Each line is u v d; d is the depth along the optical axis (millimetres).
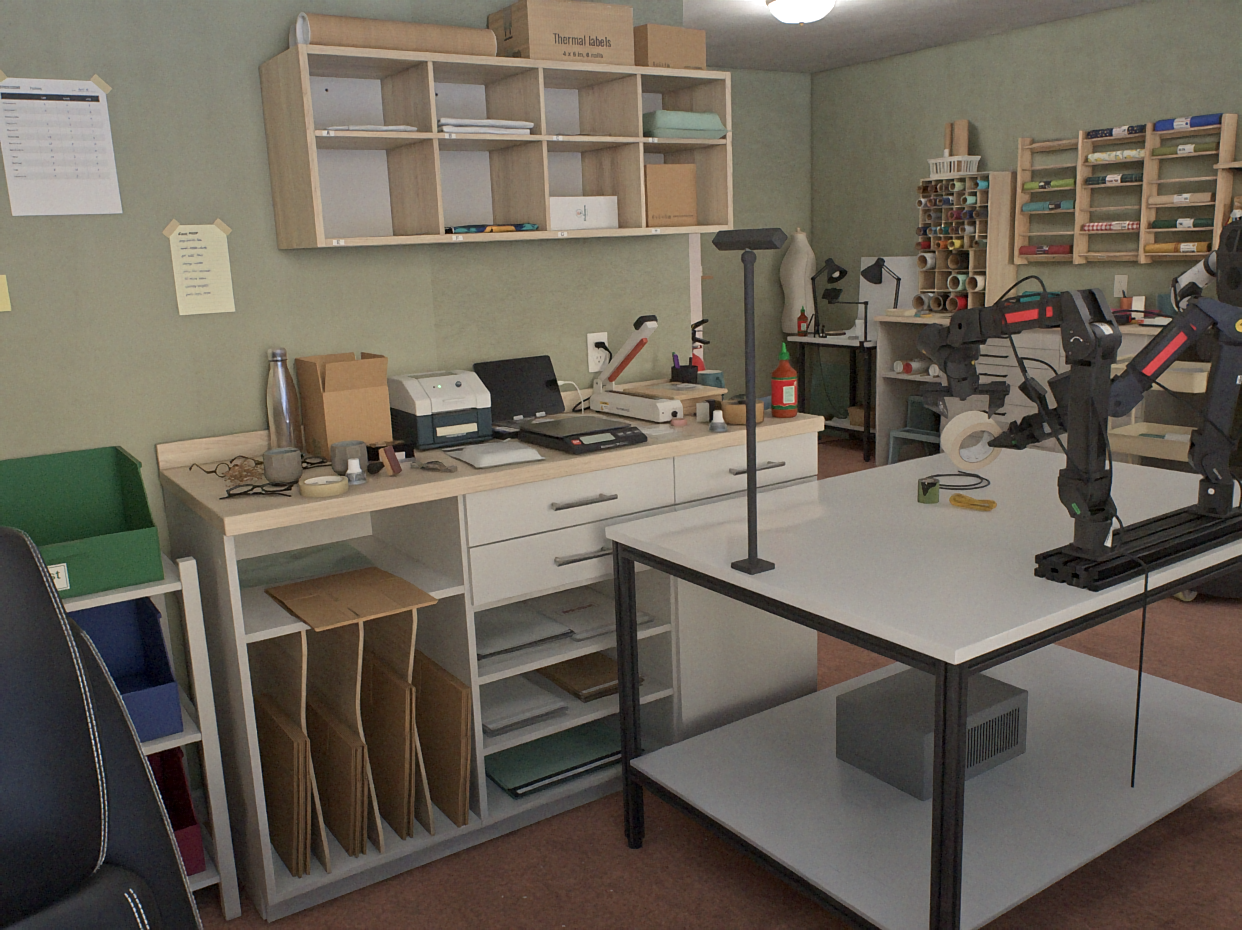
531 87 2593
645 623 2688
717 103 2901
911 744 2190
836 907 1912
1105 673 2775
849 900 1876
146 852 869
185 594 2112
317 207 2308
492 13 2779
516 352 2972
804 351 6856
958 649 1577
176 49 2377
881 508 2392
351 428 2488
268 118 2472
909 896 1881
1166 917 2152
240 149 2485
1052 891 2251
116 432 2430
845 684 2773
